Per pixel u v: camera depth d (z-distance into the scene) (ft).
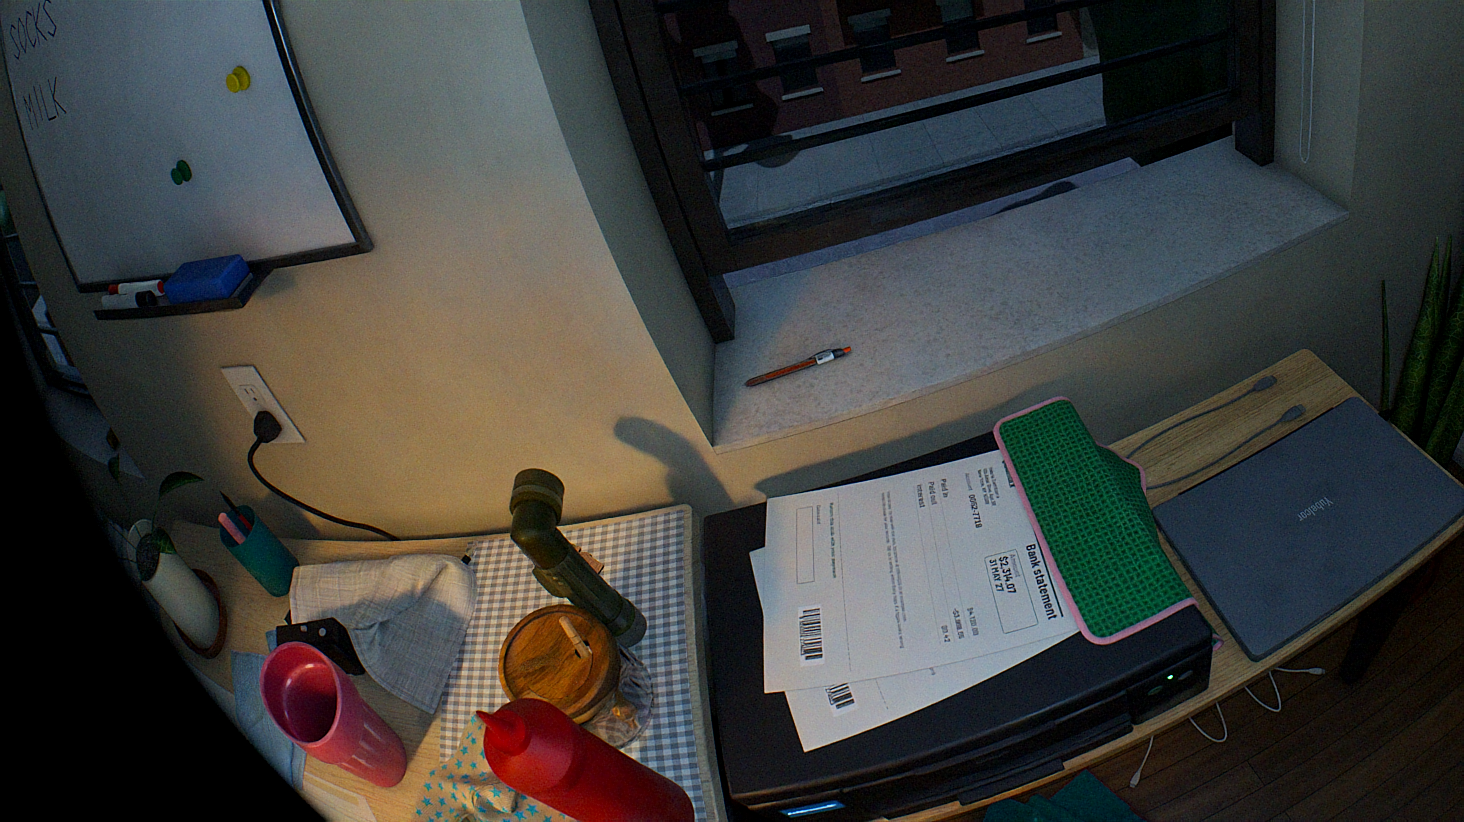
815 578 1.561
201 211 1.006
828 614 1.448
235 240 1.082
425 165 1.408
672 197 2.297
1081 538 1.702
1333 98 3.054
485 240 1.521
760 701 1.157
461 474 1.554
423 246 1.431
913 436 2.316
